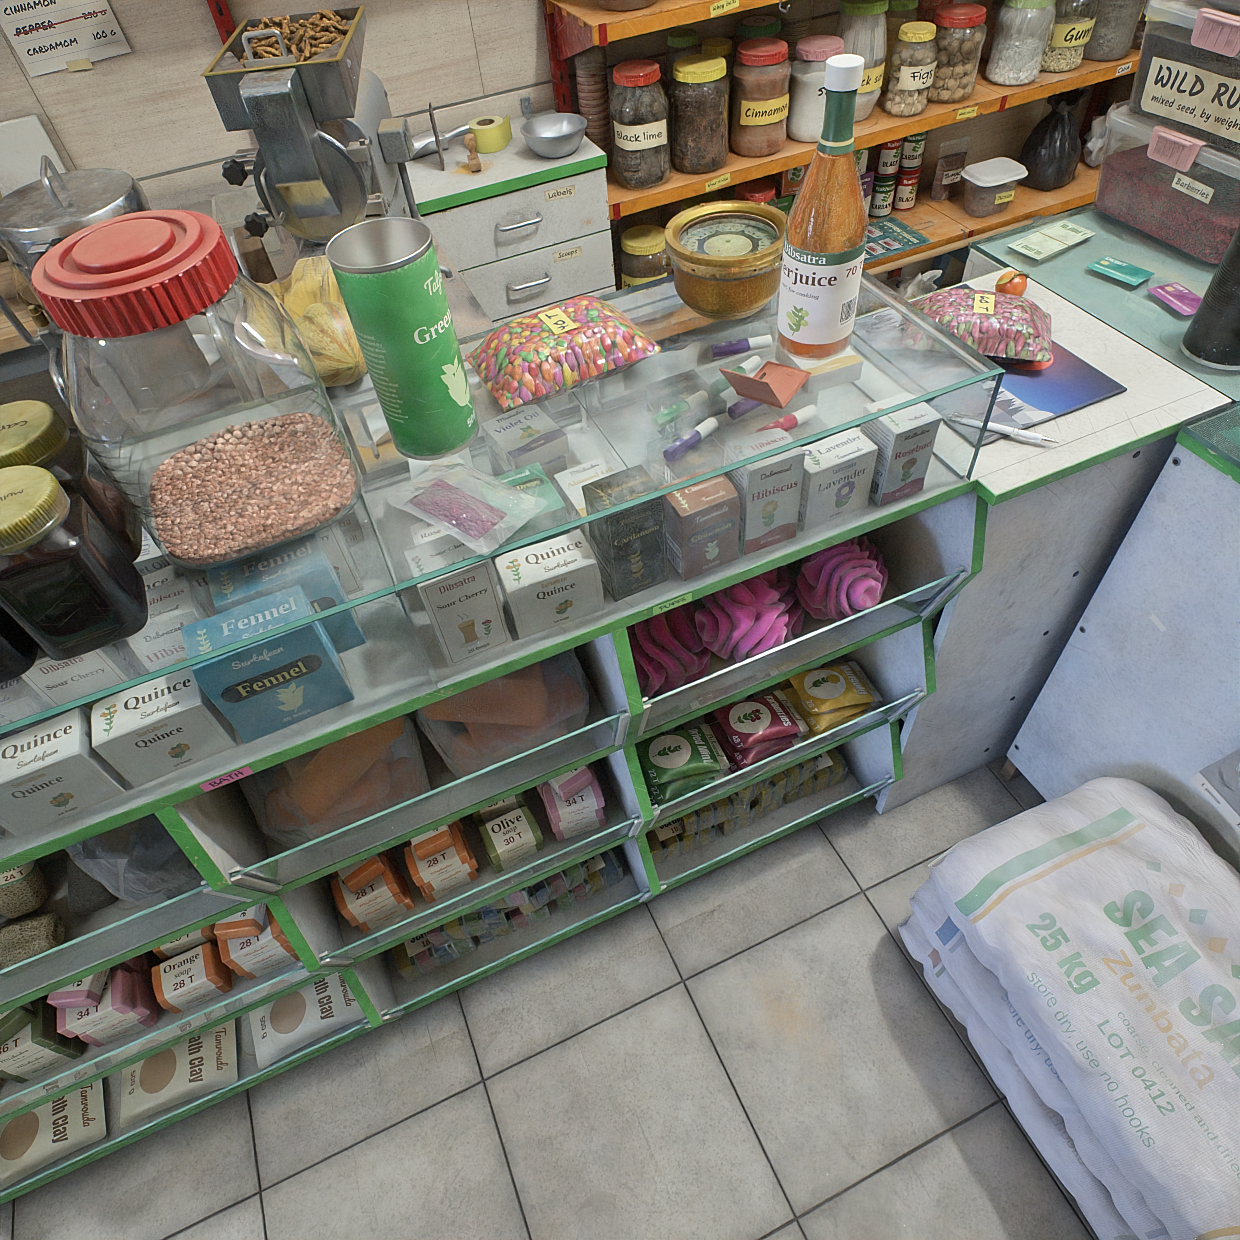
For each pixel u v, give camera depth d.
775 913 1.626
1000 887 1.223
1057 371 1.159
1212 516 1.098
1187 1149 0.998
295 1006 1.495
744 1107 1.421
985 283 1.331
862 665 1.527
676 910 1.645
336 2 1.775
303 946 1.122
